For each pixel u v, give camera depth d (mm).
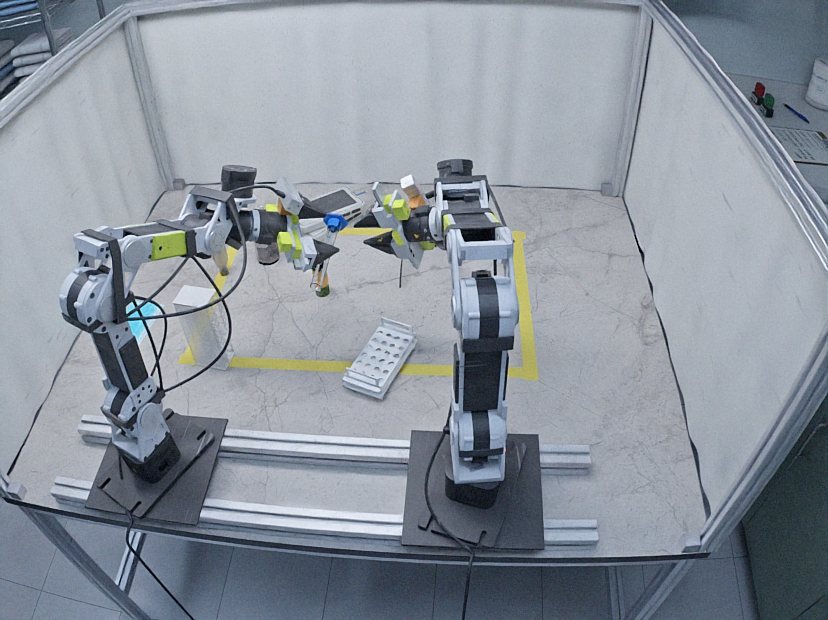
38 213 1219
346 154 1767
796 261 780
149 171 1748
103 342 903
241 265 1570
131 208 1654
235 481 1121
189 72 1608
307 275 1534
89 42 1292
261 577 1747
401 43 1530
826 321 638
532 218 1681
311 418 1225
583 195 1759
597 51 1498
